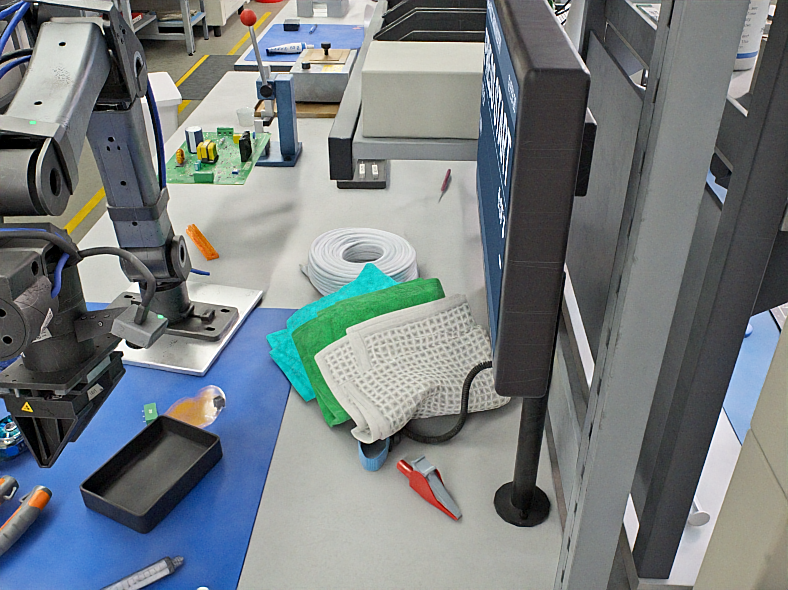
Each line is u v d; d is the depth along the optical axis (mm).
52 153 616
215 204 1417
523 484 757
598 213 962
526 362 476
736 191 509
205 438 845
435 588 704
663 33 378
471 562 728
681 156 386
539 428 716
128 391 946
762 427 369
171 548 741
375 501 794
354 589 703
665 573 706
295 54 2335
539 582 709
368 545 746
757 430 374
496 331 492
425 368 884
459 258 1239
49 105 652
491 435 880
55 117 638
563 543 602
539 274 441
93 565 724
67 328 649
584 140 550
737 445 865
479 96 739
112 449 858
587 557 558
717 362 571
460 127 757
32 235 608
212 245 1279
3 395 653
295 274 1196
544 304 452
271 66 2250
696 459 626
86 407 664
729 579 402
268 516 777
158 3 6094
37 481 817
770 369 362
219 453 835
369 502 793
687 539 751
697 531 760
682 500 653
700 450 620
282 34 2558
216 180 1187
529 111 389
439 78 732
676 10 358
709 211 579
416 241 1290
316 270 1112
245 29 6473
